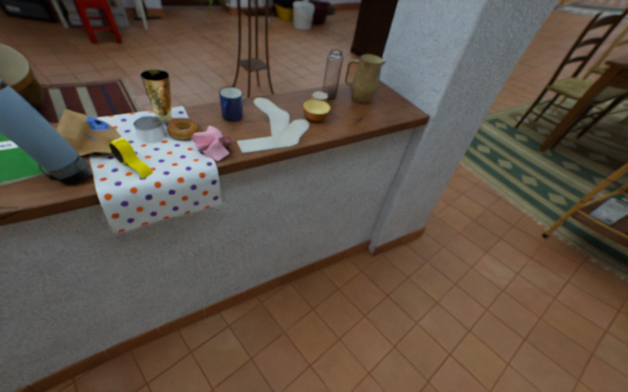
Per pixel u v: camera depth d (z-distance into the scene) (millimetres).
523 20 1291
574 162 3109
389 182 1726
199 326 1675
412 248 2186
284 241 1612
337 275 1972
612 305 2065
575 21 6164
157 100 1098
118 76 3340
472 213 2491
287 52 4267
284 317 1754
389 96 1514
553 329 1897
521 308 1962
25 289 1077
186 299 1531
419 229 2184
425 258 2139
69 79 3181
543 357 1779
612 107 3200
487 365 1706
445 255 2176
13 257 986
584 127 3583
